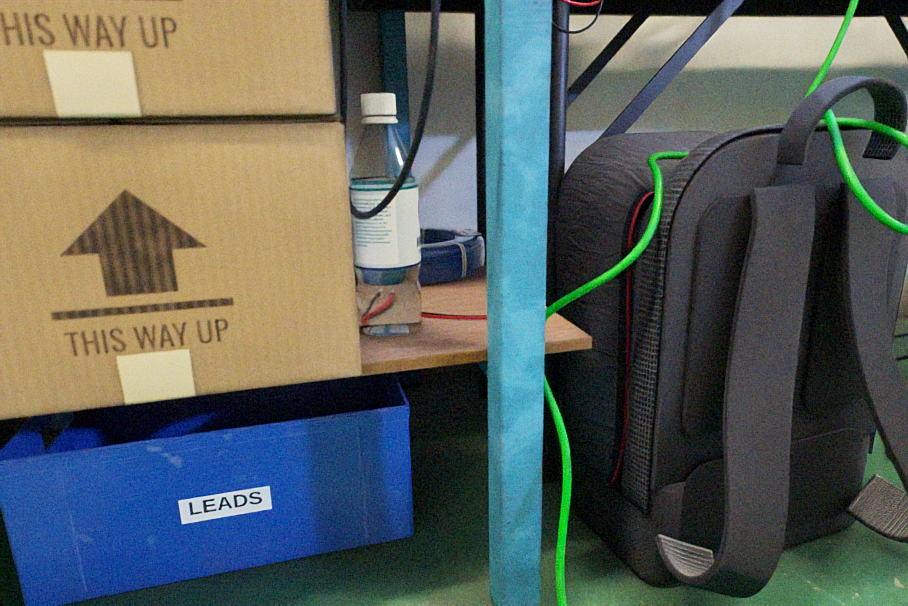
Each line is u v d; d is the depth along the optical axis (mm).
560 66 666
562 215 676
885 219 486
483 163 959
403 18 948
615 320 605
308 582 642
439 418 998
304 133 427
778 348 543
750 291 531
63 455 583
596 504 687
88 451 588
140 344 437
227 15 392
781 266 532
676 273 526
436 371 1186
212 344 449
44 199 399
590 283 522
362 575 650
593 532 709
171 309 435
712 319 546
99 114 389
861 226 552
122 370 437
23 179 393
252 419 927
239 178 424
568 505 520
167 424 897
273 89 410
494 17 439
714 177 514
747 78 1185
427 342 561
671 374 554
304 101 417
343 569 660
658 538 588
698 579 527
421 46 1020
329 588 633
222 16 392
